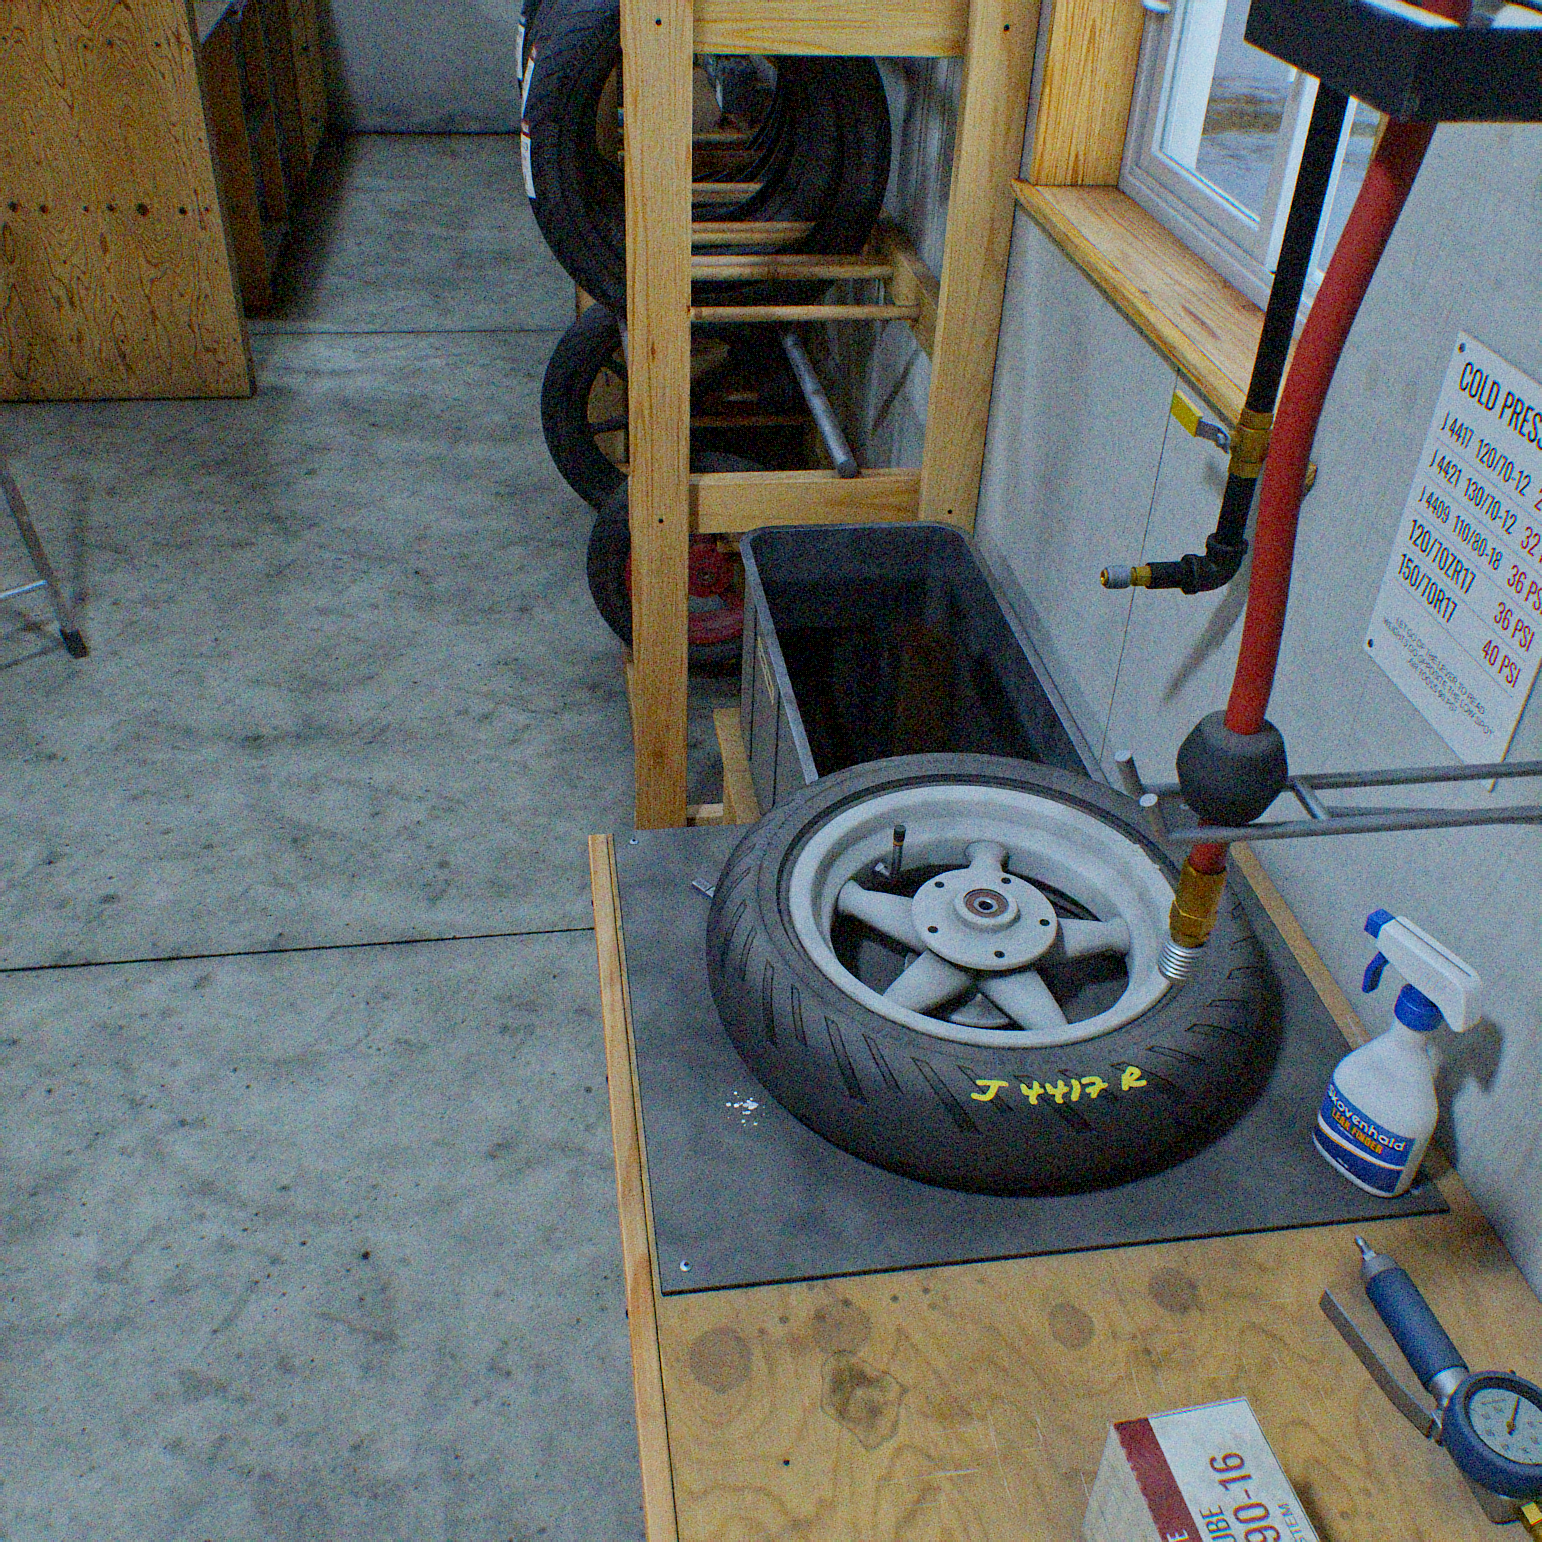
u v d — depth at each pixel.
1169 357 1.654
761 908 1.271
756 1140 1.224
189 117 4.097
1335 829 0.698
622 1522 1.870
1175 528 1.717
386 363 4.839
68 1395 1.974
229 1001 2.553
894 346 2.978
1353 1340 1.086
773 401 3.662
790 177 2.972
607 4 2.544
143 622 3.515
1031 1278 1.137
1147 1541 0.848
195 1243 2.168
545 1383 2.015
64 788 3.001
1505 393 1.119
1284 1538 0.831
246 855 2.860
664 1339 1.083
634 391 2.274
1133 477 1.828
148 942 2.660
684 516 2.405
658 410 2.297
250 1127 2.340
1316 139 1.272
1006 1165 1.143
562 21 2.589
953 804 1.427
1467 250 1.160
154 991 2.565
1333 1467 1.026
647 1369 1.063
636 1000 1.345
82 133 4.080
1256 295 1.753
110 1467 1.899
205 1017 2.522
